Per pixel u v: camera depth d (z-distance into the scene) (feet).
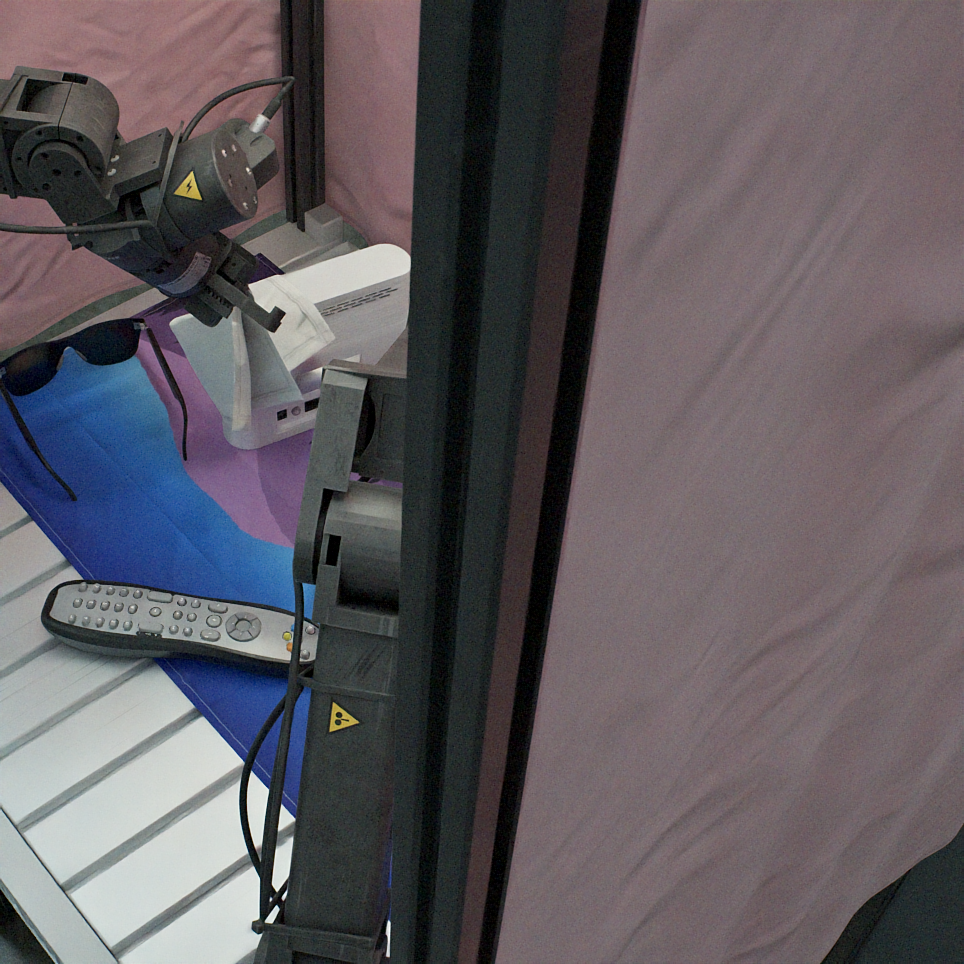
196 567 3.886
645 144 0.668
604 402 0.789
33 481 4.054
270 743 3.534
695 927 1.899
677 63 0.647
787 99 0.755
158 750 3.500
